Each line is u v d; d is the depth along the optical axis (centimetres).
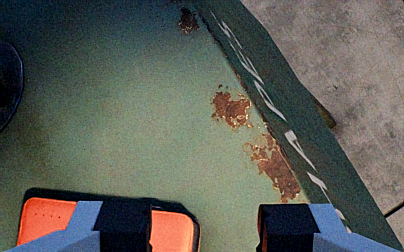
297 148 53.1
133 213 11.9
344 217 53.6
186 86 43.4
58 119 47.4
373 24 145.5
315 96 147.4
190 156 42.0
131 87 45.3
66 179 45.8
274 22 156.4
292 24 154.3
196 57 43.7
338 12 149.9
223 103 42.0
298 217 11.9
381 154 137.7
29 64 50.0
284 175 39.0
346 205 59.3
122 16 47.2
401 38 141.9
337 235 11.0
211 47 43.4
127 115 44.9
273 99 58.9
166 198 42.0
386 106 139.8
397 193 134.2
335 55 147.7
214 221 40.2
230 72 42.3
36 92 49.0
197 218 40.7
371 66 143.4
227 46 53.8
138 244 11.2
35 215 44.1
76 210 12.0
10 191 47.8
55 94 48.1
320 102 146.5
